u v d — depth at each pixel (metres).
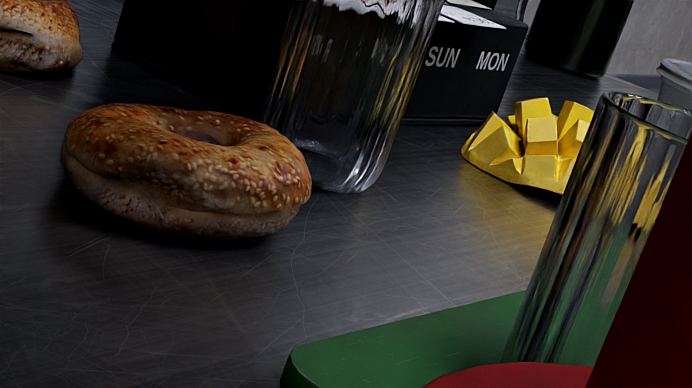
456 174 0.707
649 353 0.148
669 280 0.148
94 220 0.464
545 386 0.203
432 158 0.724
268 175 0.477
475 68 0.817
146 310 0.405
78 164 0.470
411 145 0.738
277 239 0.509
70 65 0.630
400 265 0.529
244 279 0.458
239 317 0.424
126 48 0.715
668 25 1.858
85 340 0.372
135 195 0.464
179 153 0.463
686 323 0.142
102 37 0.741
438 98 0.797
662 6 1.805
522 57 1.236
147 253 0.451
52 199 0.470
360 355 0.398
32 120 0.551
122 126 0.471
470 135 0.817
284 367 0.384
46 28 0.607
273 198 0.477
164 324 0.400
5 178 0.475
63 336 0.370
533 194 0.722
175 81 0.694
